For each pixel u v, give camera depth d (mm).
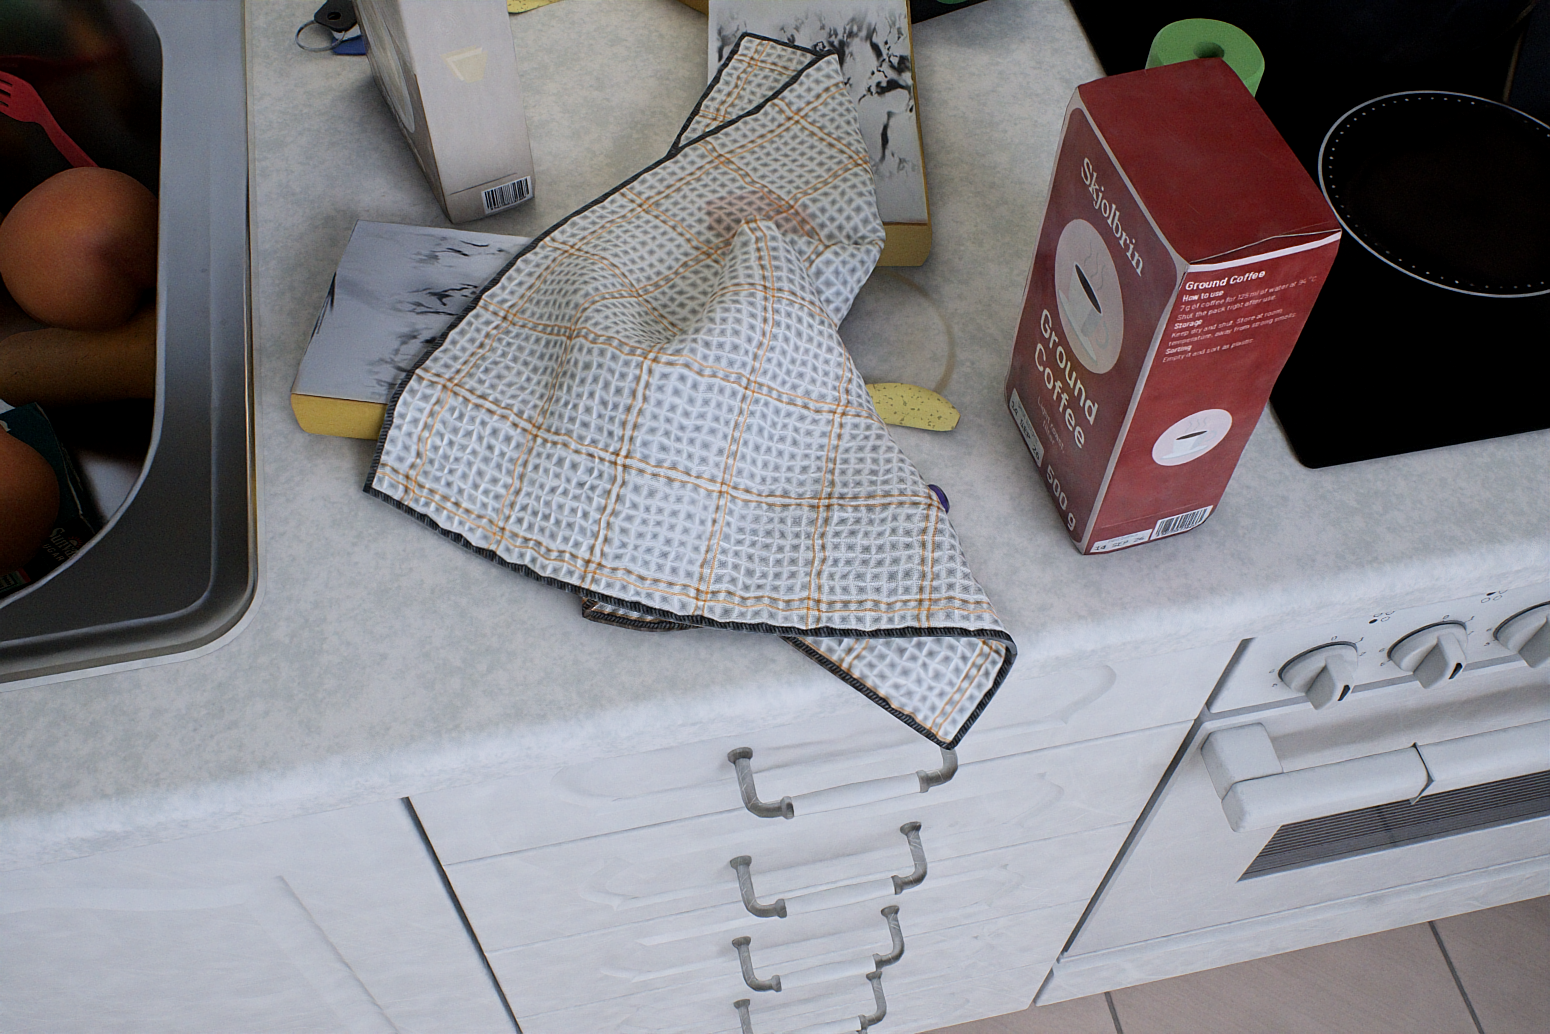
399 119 736
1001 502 635
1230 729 793
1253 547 625
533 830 714
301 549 615
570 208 727
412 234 676
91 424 860
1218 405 546
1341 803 777
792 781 732
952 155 753
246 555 608
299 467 638
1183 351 510
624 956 904
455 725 572
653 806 721
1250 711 790
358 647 590
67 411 865
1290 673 741
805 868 846
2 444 721
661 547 592
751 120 714
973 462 646
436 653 589
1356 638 735
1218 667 728
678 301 648
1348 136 760
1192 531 628
